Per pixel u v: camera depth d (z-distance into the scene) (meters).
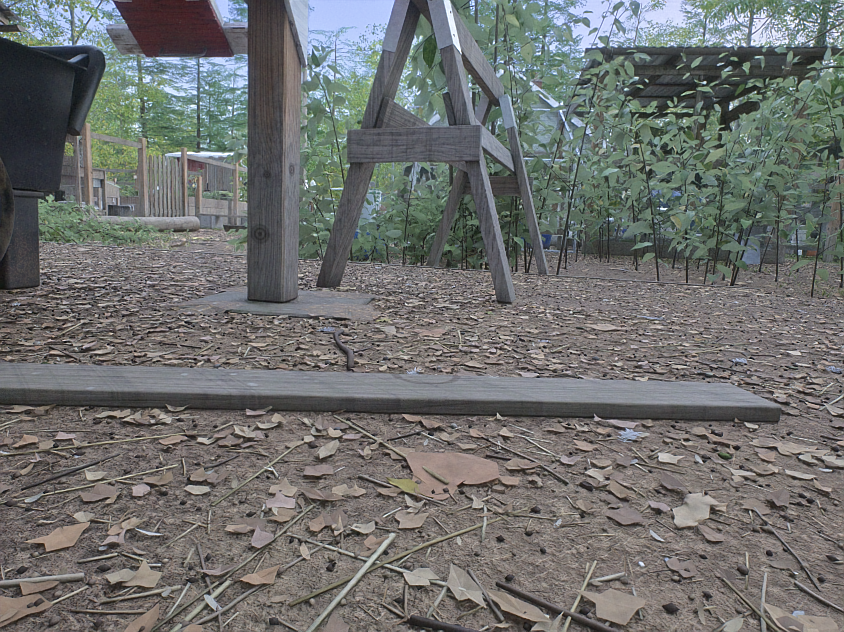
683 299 1.774
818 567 0.330
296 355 0.779
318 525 0.344
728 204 2.592
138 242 4.062
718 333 1.152
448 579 0.295
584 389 0.617
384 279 1.936
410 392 0.573
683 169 3.248
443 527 0.351
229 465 0.425
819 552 0.346
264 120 1.153
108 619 0.259
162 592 0.277
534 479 0.425
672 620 0.277
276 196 1.174
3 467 0.404
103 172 8.762
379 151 1.465
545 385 0.625
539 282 2.088
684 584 0.307
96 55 1.405
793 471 0.461
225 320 0.997
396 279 1.957
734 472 0.453
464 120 1.402
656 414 0.582
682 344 0.997
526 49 2.927
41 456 0.425
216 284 1.533
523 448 0.486
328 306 1.183
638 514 0.378
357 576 0.293
